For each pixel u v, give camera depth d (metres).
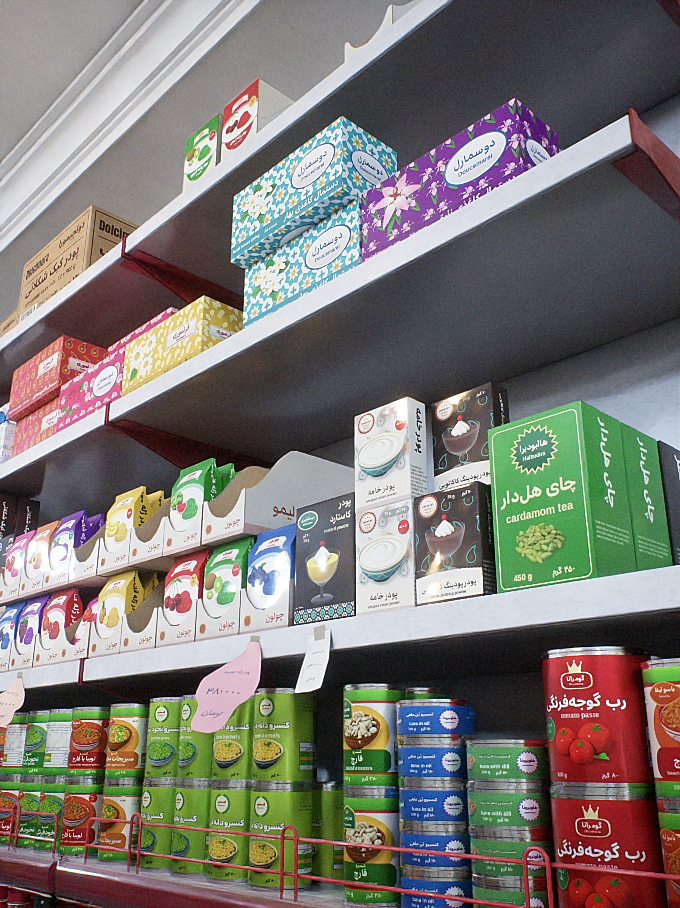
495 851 0.769
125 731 1.275
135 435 1.525
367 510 0.985
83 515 1.556
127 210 2.284
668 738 0.680
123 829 1.231
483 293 1.077
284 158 1.351
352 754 0.921
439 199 1.020
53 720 1.428
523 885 0.753
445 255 0.996
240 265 1.299
